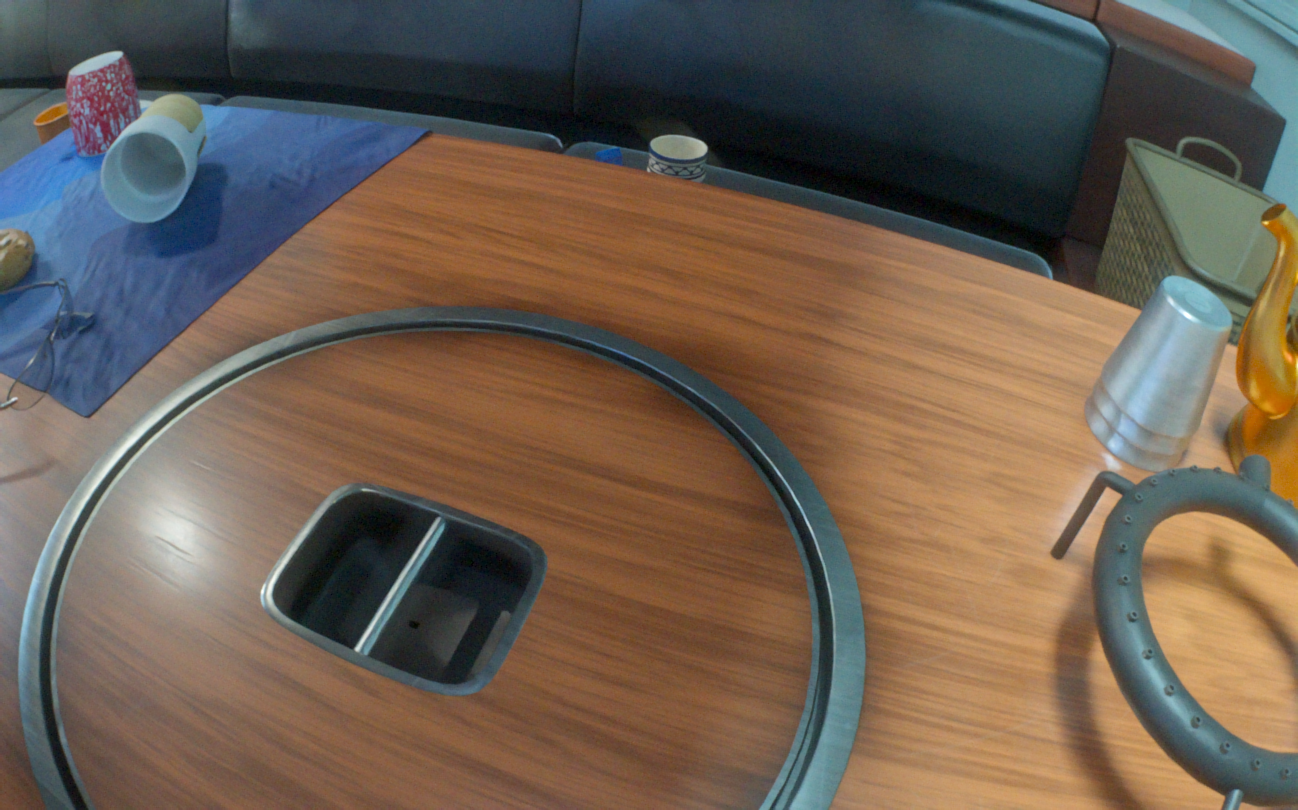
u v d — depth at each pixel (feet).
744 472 1.306
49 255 1.678
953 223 4.301
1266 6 3.112
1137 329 1.320
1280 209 1.091
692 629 1.077
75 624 0.946
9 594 0.950
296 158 2.079
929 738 0.954
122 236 1.749
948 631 1.085
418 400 1.377
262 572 1.075
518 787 0.882
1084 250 3.859
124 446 1.218
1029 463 1.360
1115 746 0.929
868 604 1.118
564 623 1.069
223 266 1.653
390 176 2.006
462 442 1.310
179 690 0.907
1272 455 1.264
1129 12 3.540
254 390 1.363
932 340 1.618
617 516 1.219
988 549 1.205
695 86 4.047
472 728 0.937
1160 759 0.905
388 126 2.231
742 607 1.109
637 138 4.652
